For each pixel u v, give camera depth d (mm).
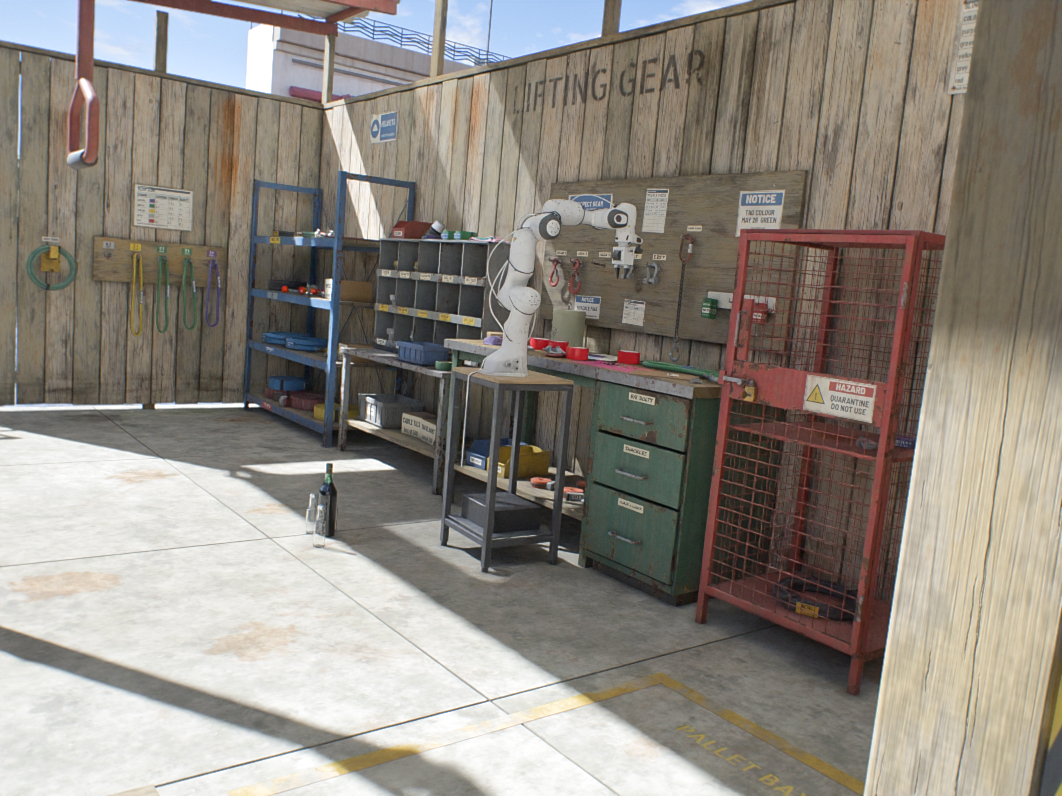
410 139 6333
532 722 2557
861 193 3538
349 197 7099
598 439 3879
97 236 6555
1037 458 470
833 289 3600
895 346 2761
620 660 3040
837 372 3634
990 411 489
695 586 3633
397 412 5803
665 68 4369
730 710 2735
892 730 537
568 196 4910
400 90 6437
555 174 5052
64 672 2601
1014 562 480
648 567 3647
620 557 3778
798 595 3294
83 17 1354
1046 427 466
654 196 4390
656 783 2293
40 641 2788
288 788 2127
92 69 1376
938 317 512
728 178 4024
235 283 7252
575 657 3032
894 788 536
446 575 3746
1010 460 481
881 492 2821
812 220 3719
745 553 3561
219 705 2493
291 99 7291
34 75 6177
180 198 6885
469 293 5302
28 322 6396
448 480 4106
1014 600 480
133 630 2931
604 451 3849
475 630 3189
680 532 3529
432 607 3373
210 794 2076
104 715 2383
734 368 3263
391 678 2754
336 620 3167
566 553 4202
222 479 5018
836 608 3210
